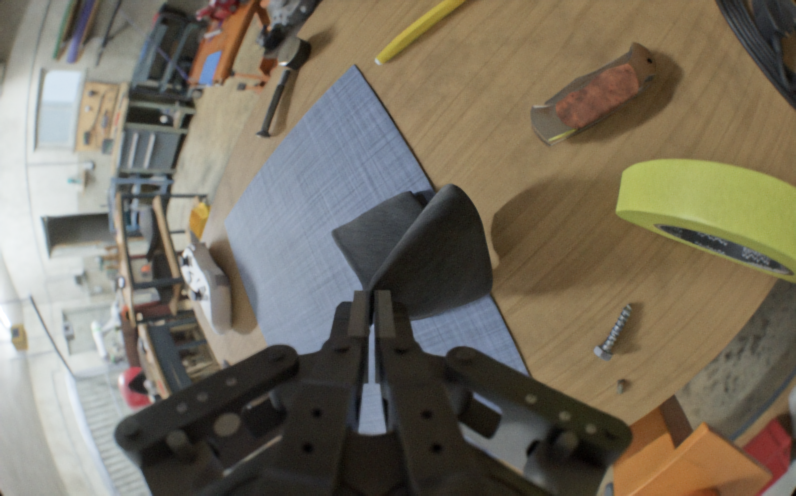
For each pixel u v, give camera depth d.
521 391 0.062
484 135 0.181
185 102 2.465
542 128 0.143
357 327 0.092
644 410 0.128
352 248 0.225
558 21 0.139
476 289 0.163
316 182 0.262
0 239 0.937
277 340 0.319
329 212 0.255
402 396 0.056
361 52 0.227
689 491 0.084
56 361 1.762
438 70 0.192
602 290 0.149
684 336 0.115
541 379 0.172
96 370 2.314
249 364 0.067
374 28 0.217
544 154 0.162
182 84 2.178
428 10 0.189
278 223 0.296
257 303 0.334
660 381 0.123
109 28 1.026
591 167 0.147
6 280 1.080
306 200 0.270
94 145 1.789
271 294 0.315
